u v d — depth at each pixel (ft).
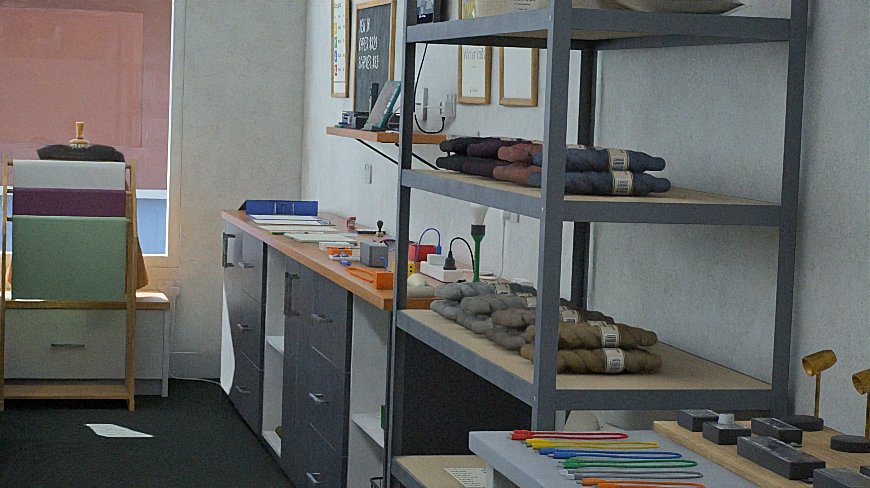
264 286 24.214
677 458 10.183
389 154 24.173
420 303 16.604
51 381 28.515
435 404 16.715
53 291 27.304
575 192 12.463
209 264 30.637
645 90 14.826
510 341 13.100
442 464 15.490
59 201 27.489
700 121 13.673
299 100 30.752
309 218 26.574
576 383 11.902
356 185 26.281
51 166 27.686
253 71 30.537
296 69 30.698
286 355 22.138
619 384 11.926
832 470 9.074
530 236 17.873
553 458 10.050
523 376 12.121
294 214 27.148
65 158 28.655
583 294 16.050
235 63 30.458
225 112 30.488
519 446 10.367
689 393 11.816
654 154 14.601
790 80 11.786
